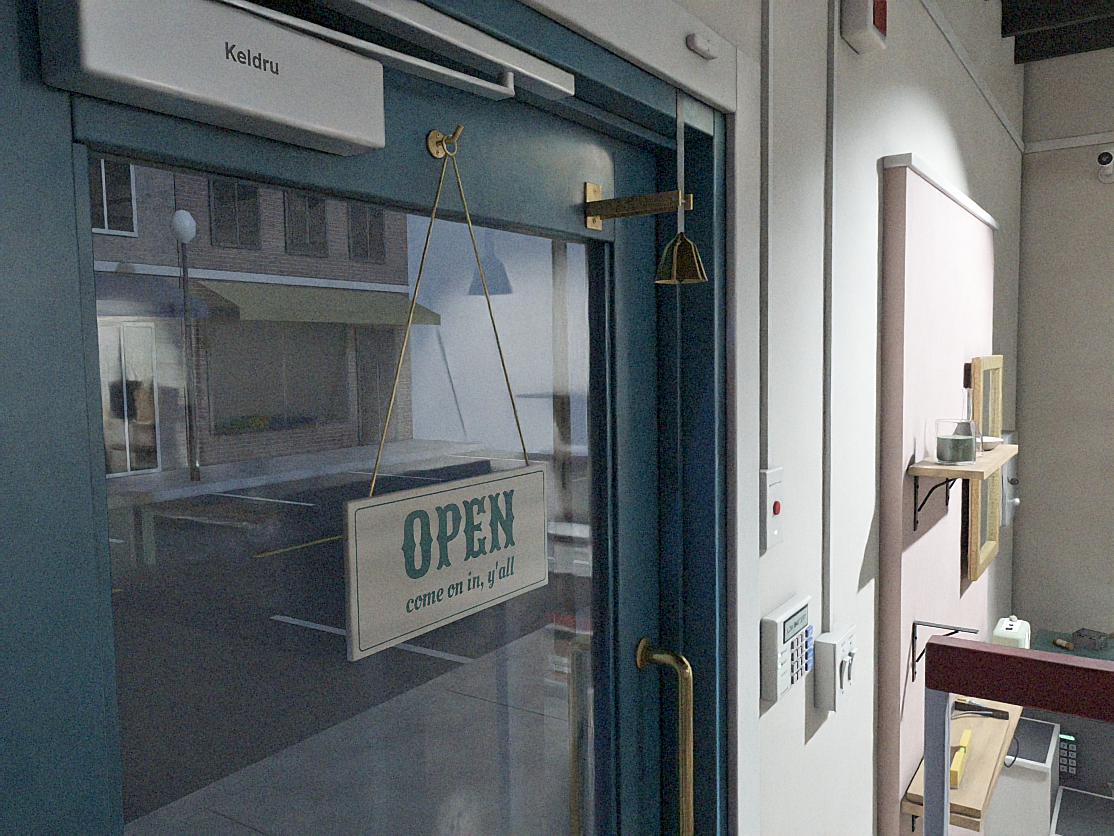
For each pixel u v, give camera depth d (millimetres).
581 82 861
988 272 2666
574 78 848
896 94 1842
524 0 743
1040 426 3635
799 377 1380
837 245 1528
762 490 1222
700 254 1109
